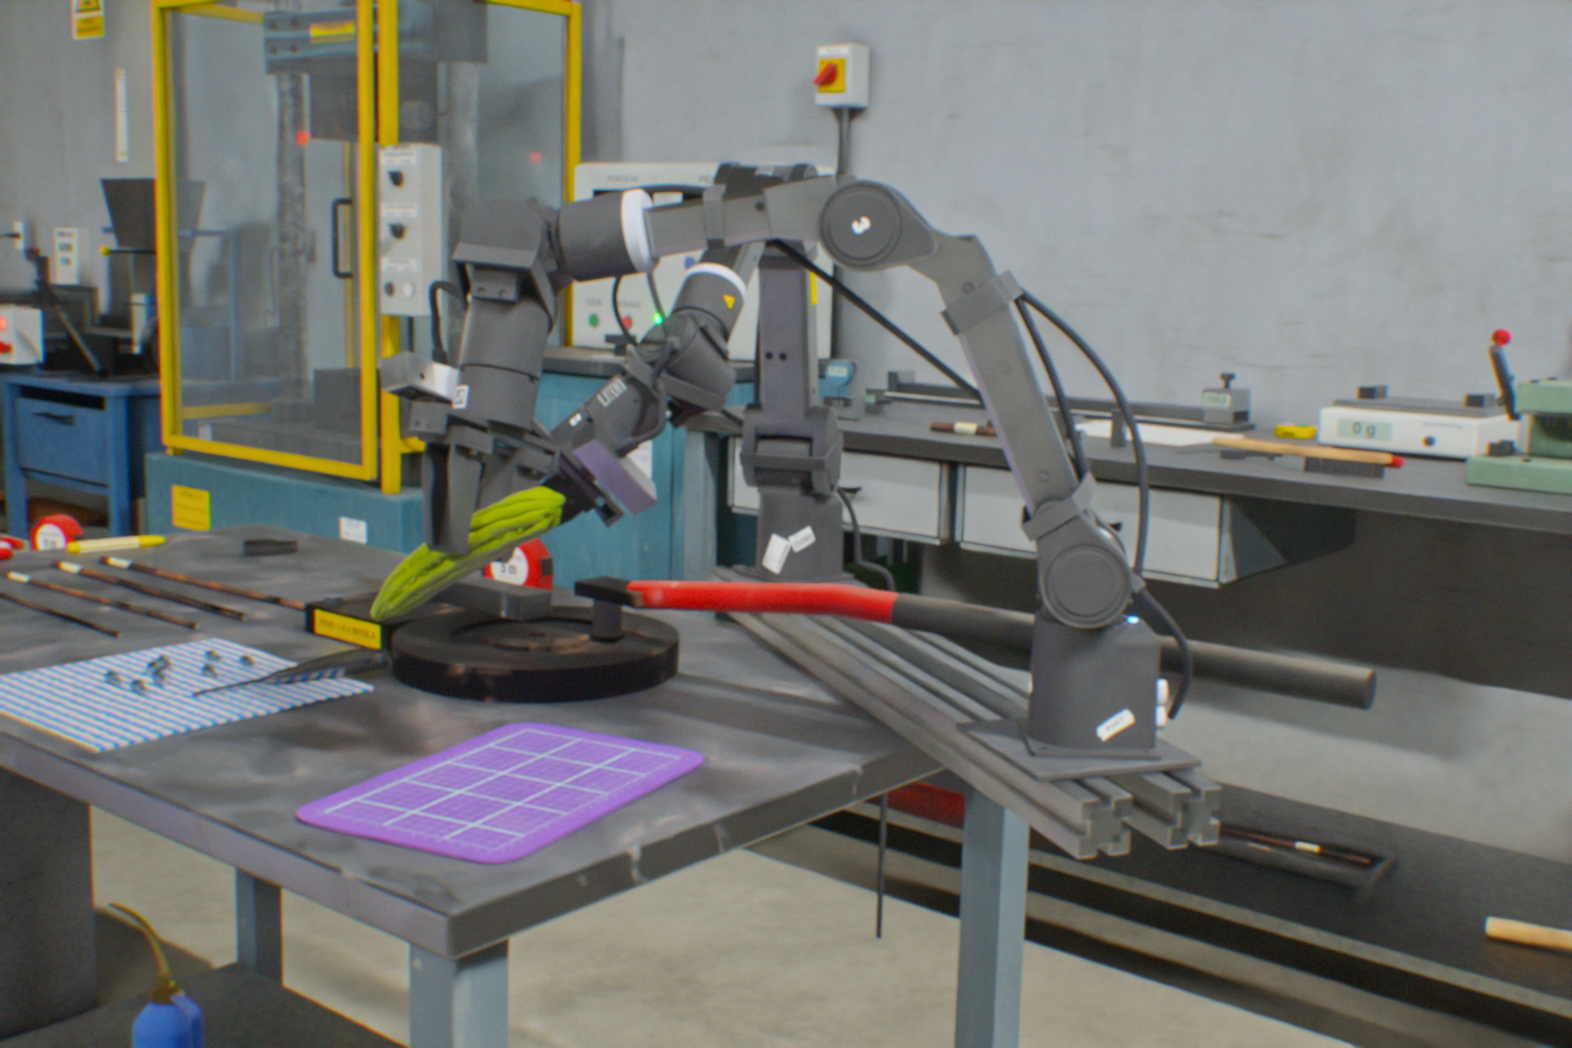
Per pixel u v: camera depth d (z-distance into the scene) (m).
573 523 3.548
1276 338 3.200
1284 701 3.262
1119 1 3.333
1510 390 2.457
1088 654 1.166
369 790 1.188
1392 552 3.101
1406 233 3.028
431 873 1.045
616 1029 2.587
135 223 4.832
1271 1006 2.735
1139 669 1.173
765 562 1.751
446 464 1.171
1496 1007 2.756
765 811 1.204
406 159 3.575
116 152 5.677
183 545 2.107
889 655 1.472
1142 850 2.859
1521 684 2.981
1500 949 2.488
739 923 3.006
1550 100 2.856
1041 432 1.156
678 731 1.366
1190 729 3.394
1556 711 2.948
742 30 3.937
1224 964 2.893
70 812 2.533
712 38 3.996
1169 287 3.327
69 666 1.501
